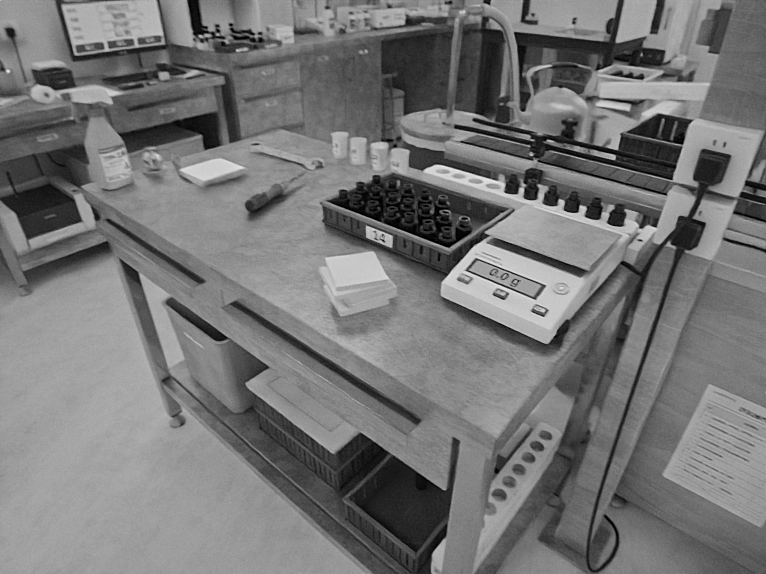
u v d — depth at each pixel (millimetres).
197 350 1304
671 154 1188
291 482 1180
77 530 1262
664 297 765
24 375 1738
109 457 1457
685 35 3603
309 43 2768
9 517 1285
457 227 853
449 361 647
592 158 1068
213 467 1436
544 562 1213
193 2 2759
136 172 1208
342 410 763
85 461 1442
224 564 1201
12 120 1875
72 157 2382
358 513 1031
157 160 1179
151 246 1001
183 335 1326
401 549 980
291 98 2824
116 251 1177
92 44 2378
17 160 2431
